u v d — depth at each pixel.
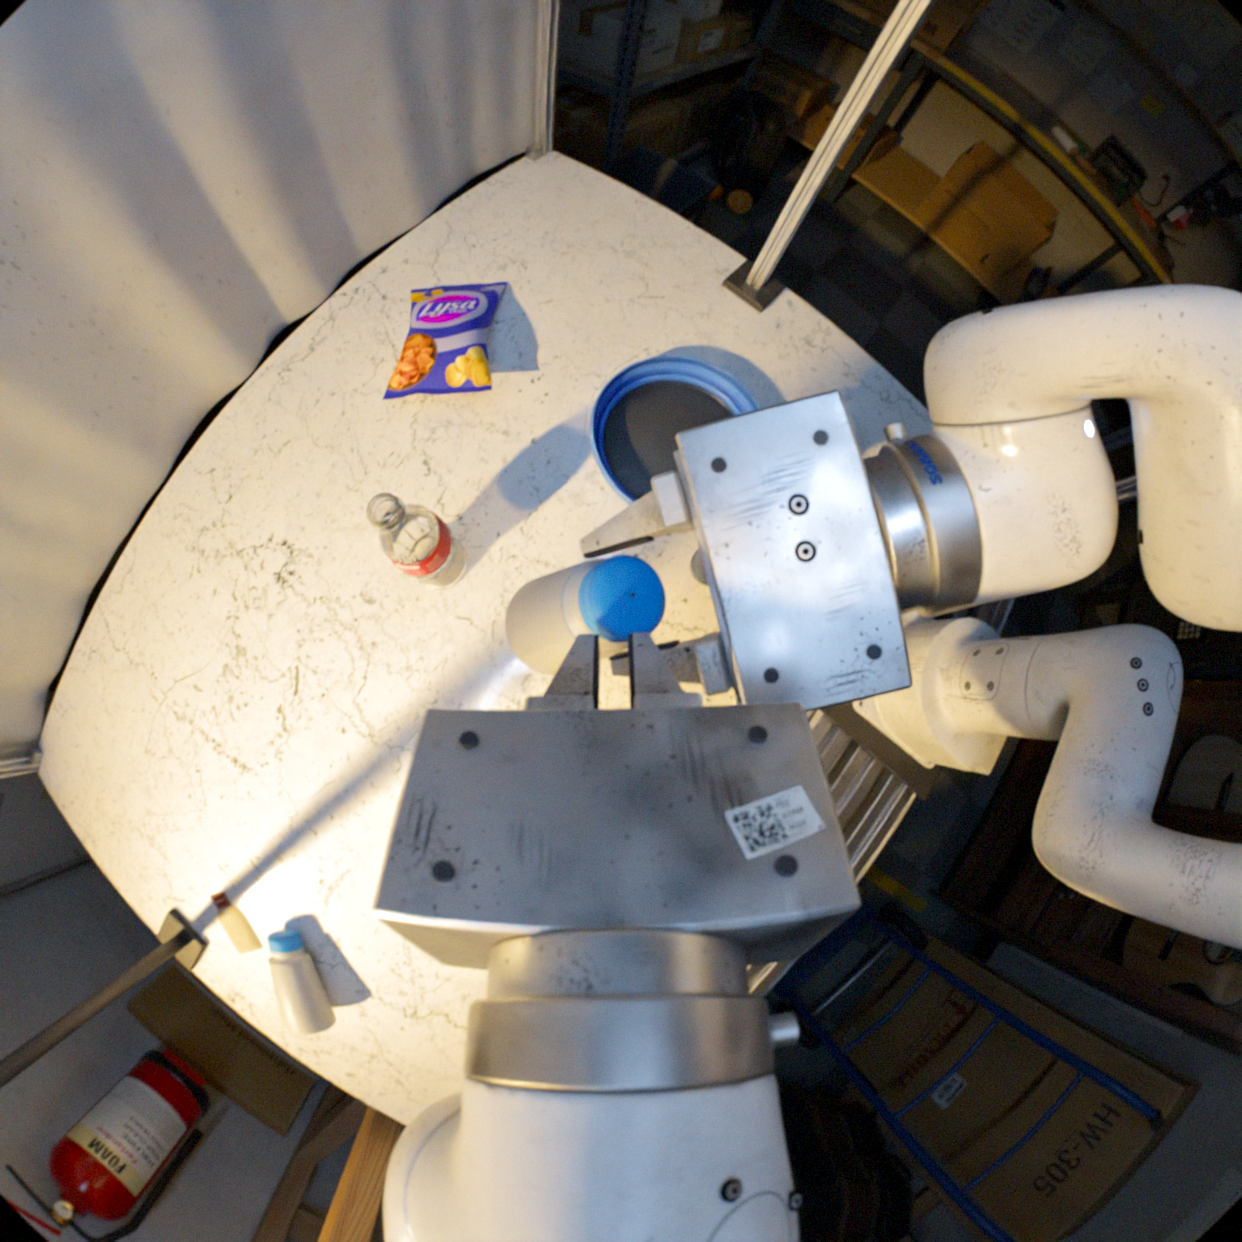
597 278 0.511
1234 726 0.700
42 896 0.474
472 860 0.113
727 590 0.194
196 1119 0.337
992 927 1.029
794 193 0.373
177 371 0.358
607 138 1.069
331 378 0.461
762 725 0.145
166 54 0.095
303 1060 0.372
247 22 0.122
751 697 0.194
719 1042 0.077
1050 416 0.135
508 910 0.104
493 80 0.372
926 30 0.693
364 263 0.635
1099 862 0.161
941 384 0.163
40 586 0.309
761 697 0.193
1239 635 0.734
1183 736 0.923
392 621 0.448
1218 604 0.091
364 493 0.455
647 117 1.107
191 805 0.396
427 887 0.107
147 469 0.390
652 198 1.158
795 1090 1.180
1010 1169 0.416
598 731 0.145
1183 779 0.831
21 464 0.225
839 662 0.183
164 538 0.418
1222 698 0.689
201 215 0.255
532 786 0.131
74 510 0.317
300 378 0.456
